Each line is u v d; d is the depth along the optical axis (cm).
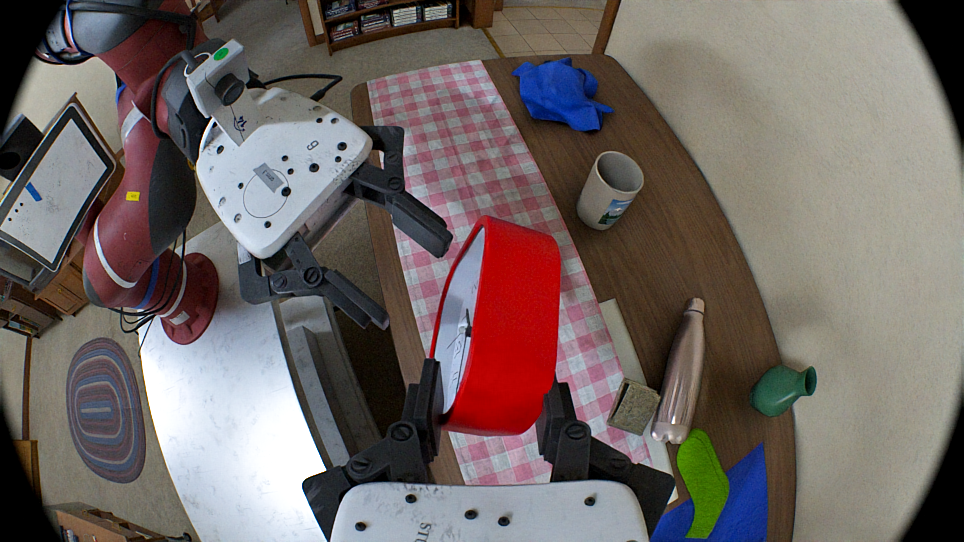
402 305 59.5
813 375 40.5
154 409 48.5
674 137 78.8
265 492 47.0
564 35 212.6
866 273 31.3
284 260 20.7
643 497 10.5
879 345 26.7
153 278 42.2
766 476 47.9
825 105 31.4
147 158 26.7
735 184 66.5
